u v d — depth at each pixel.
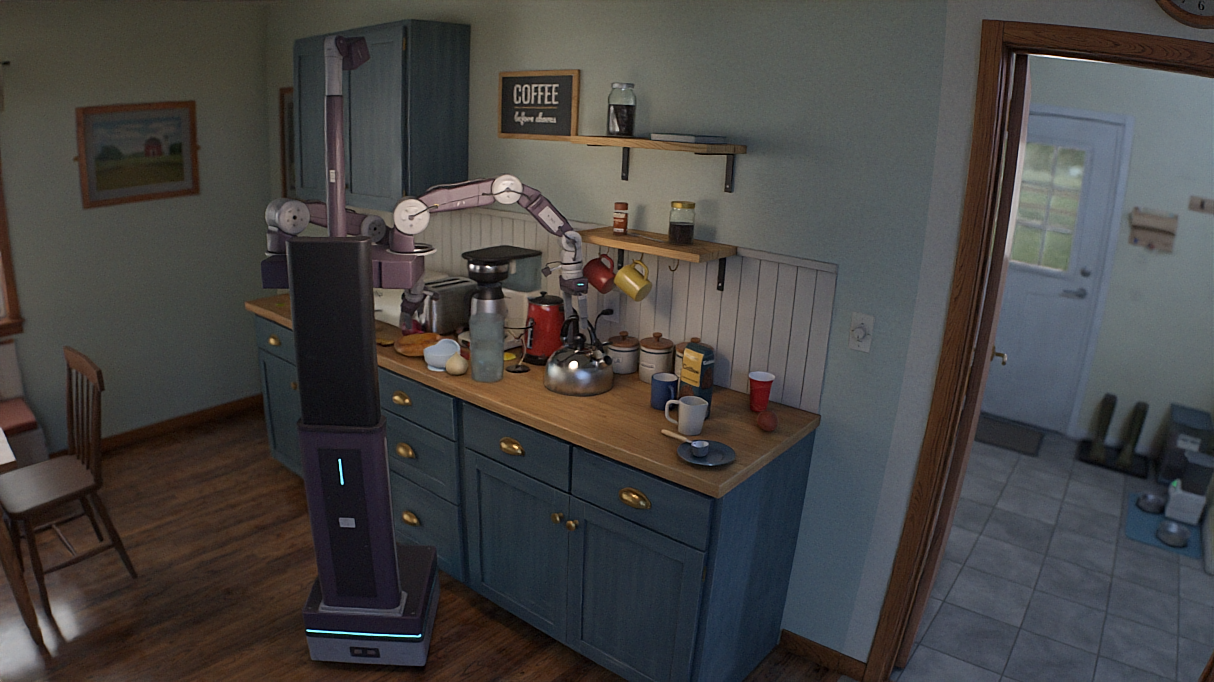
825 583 2.334
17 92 2.836
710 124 2.224
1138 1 1.382
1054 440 4.279
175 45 3.404
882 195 1.937
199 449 3.748
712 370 2.107
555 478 2.170
